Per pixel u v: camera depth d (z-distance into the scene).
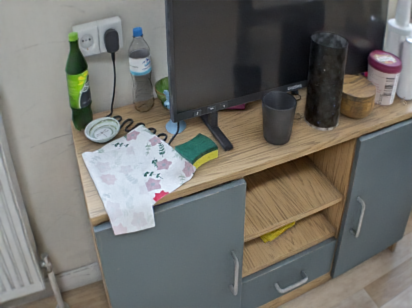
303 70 1.113
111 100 1.171
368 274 1.440
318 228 1.279
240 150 1.012
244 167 0.962
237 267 1.024
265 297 1.235
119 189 0.898
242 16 0.957
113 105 1.180
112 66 1.127
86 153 0.980
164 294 1.005
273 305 1.336
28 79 1.029
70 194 1.242
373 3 1.124
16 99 1.035
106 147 1.019
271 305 1.331
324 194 1.209
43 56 1.022
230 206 0.968
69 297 1.365
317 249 1.244
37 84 1.047
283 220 1.130
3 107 1.026
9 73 0.996
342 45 1.039
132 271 0.925
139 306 0.987
